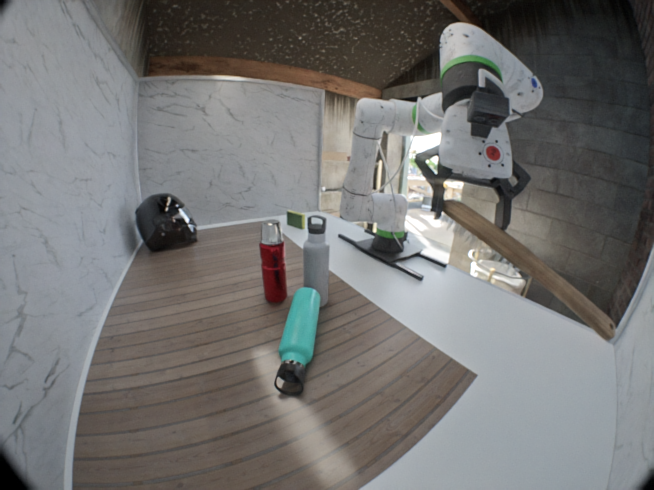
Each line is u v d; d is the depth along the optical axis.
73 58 0.223
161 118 0.970
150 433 0.202
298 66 1.935
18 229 0.143
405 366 0.425
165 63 1.264
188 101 1.029
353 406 0.335
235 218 1.427
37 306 0.168
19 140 0.125
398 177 3.005
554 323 0.480
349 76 2.244
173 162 1.094
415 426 0.286
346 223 1.482
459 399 0.326
